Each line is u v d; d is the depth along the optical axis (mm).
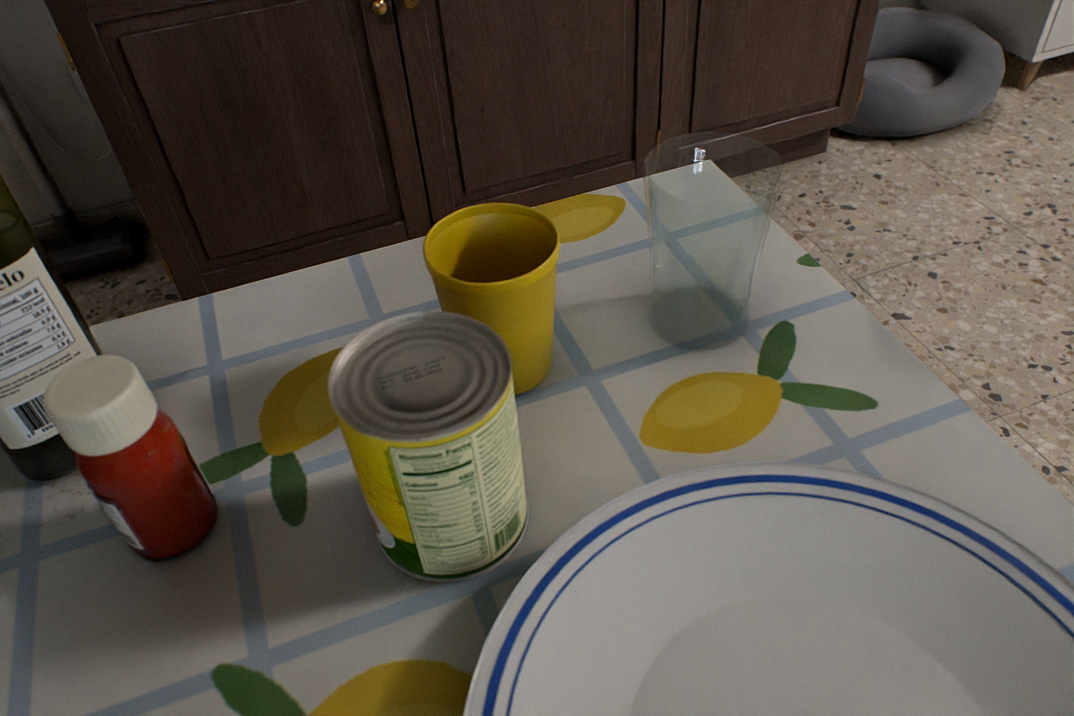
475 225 460
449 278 411
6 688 368
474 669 360
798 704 327
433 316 374
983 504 403
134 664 372
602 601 354
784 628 350
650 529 374
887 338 488
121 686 365
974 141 2018
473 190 1678
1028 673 324
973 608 343
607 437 448
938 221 1803
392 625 378
